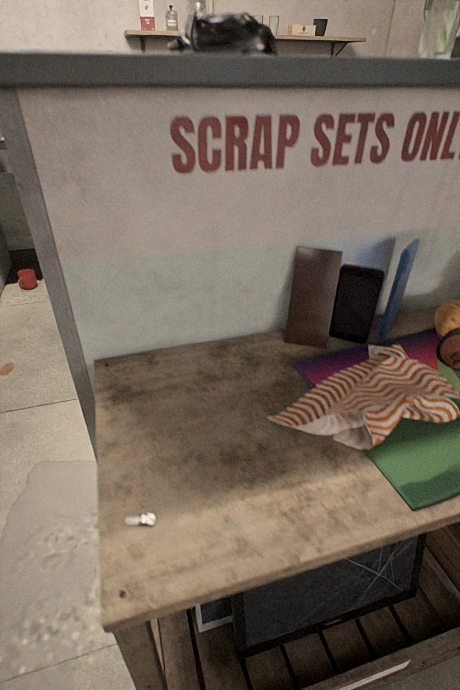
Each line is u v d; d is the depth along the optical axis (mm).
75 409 1583
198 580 358
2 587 1042
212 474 451
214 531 395
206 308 635
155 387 571
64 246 518
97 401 546
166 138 481
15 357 1859
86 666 907
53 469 1347
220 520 405
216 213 552
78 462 1372
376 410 507
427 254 704
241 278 622
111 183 492
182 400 550
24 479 1314
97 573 1073
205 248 576
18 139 438
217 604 890
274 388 572
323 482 443
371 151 564
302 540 389
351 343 668
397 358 588
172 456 471
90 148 464
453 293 780
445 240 697
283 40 2371
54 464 1364
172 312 621
